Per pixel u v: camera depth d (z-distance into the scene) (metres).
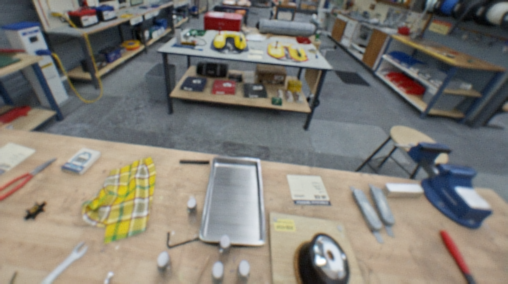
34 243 0.521
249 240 0.538
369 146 1.987
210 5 8.531
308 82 2.283
